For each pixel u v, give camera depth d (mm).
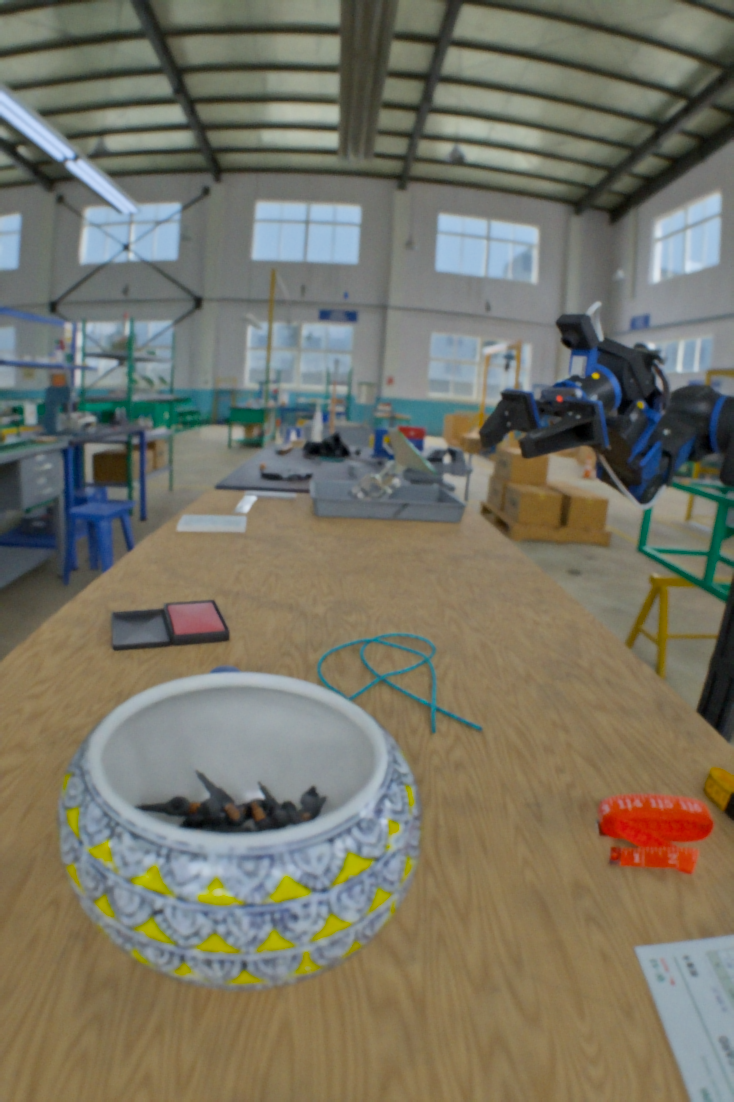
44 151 2660
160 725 356
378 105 2290
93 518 3116
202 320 17322
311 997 256
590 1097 195
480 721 549
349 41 1776
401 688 600
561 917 312
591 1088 200
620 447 639
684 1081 195
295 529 1282
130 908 202
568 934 299
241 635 715
